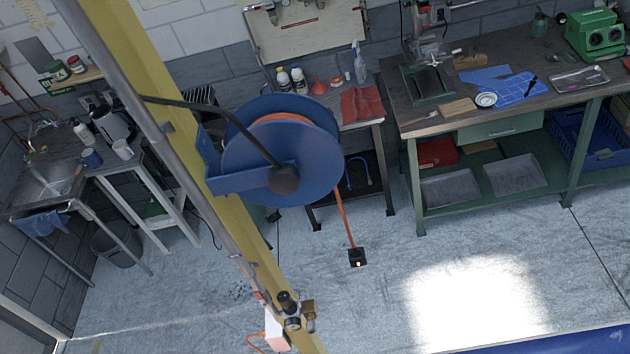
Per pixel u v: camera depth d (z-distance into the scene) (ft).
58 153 8.796
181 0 7.134
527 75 6.914
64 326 9.040
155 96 2.165
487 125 6.896
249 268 3.133
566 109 8.831
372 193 8.843
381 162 8.201
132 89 2.003
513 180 8.533
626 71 6.488
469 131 6.961
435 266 8.363
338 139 2.675
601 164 8.133
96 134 8.936
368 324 7.908
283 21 7.431
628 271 7.461
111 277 10.038
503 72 7.092
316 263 9.022
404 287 8.224
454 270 8.218
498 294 7.723
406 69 7.567
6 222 8.163
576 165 7.681
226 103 8.687
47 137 8.901
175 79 8.207
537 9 7.716
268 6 6.986
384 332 7.744
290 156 2.405
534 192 8.249
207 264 9.652
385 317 7.922
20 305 8.075
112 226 10.124
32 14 7.113
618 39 6.580
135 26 2.018
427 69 7.421
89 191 9.340
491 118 6.619
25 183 8.487
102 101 8.334
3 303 7.937
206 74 8.179
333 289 8.538
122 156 7.884
